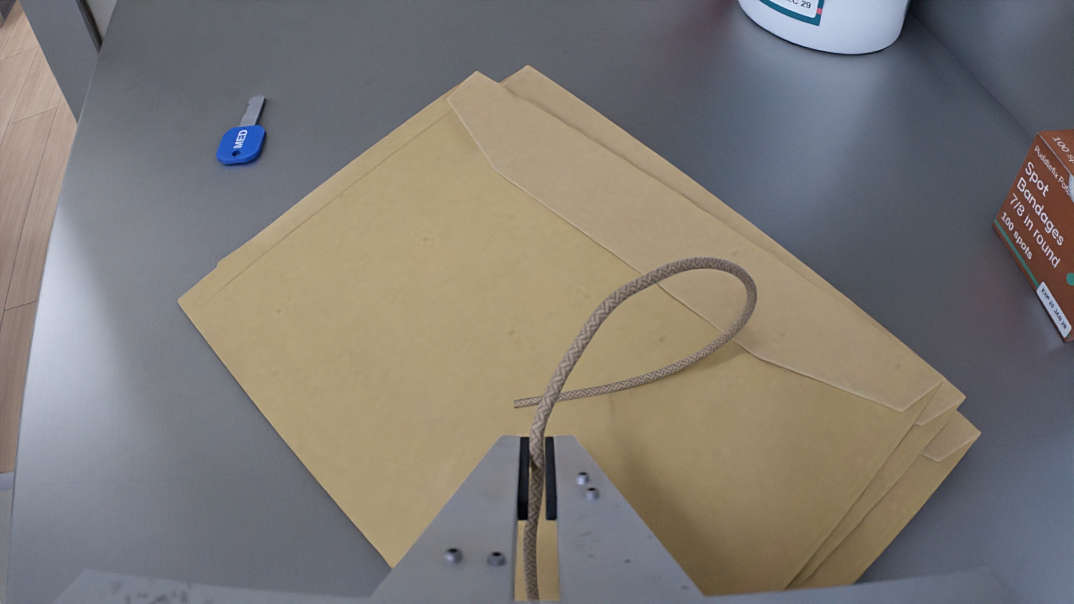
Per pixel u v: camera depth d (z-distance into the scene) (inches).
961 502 9.64
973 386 10.76
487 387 10.69
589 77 15.56
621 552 4.46
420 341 11.23
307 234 12.65
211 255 12.97
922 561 9.18
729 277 11.09
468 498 5.30
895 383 9.85
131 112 15.83
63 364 11.65
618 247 11.55
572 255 11.72
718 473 9.58
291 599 2.54
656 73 15.60
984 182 13.48
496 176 12.80
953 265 12.23
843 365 10.08
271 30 17.43
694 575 8.92
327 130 14.88
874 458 9.38
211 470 10.44
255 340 11.62
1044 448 10.01
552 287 11.45
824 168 13.74
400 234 12.38
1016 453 10.01
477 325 11.26
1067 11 12.14
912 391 9.75
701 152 14.06
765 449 9.66
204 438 10.76
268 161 14.41
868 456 9.40
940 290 11.91
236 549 9.71
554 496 5.50
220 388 11.29
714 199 12.27
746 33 16.52
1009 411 10.45
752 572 8.82
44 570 9.42
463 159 13.11
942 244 12.53
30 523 9.86
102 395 11.25
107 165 14.74
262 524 9.93
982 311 11.61
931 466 9.56
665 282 11.10
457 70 15.89
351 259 12.24
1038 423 10.27
